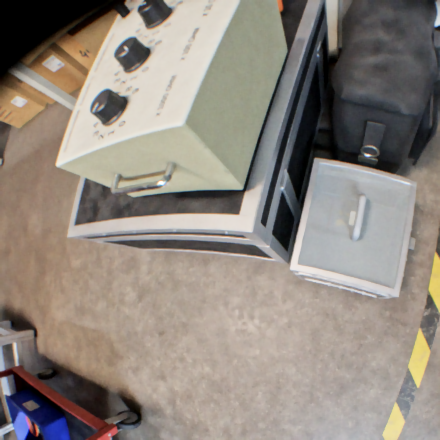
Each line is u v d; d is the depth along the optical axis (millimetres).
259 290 587
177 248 541
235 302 606
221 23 74
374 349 572
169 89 104
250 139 215
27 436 710
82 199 310
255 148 247
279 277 570
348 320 566
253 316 607
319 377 617
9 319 886
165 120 114
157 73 98
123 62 84
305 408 645
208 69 97
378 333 560
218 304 616
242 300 601
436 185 420
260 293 589
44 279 734
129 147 138
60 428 634
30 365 912
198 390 694
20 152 576
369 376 591
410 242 376
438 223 452
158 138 131
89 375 790
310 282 560
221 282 599
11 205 681
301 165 405
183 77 99
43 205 639
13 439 1329
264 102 196
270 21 105
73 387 839
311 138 405
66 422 666
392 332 552
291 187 370
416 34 120
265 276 575
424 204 445
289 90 206
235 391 671
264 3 80
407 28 117
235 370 655
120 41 82
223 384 673
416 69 153
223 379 669
